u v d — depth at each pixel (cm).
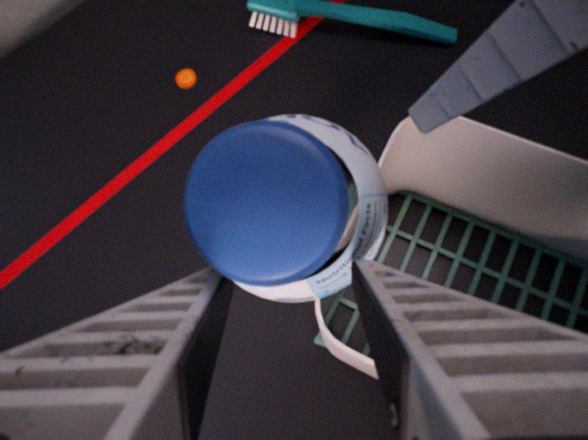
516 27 8.6
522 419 5.3
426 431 5.6
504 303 44.3
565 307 43.2
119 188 52.9
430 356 6.1
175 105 56.5
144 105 56.9
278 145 8.2
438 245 46.4
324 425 41.9
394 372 6.8
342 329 44.8
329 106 54.4
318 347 44.4
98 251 50.2
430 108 11.0
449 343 7.0
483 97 9.8
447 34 54.9
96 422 5.3
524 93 52.6
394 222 48.4
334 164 8.3
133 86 58.1
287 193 8.2
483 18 57.0
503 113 51.9
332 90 55.1
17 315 48.4
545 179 35.8
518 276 45.1
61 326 47.5
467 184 42.1
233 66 57.8
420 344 6.4
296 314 45.8
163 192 52.2
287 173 8.2
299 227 8.2
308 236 8.2
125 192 52.6
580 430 5.4
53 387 6.2
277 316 45.9
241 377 44.1
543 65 8.6
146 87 57.9
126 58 59.9
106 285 48.7
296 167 8.2
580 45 7.9
